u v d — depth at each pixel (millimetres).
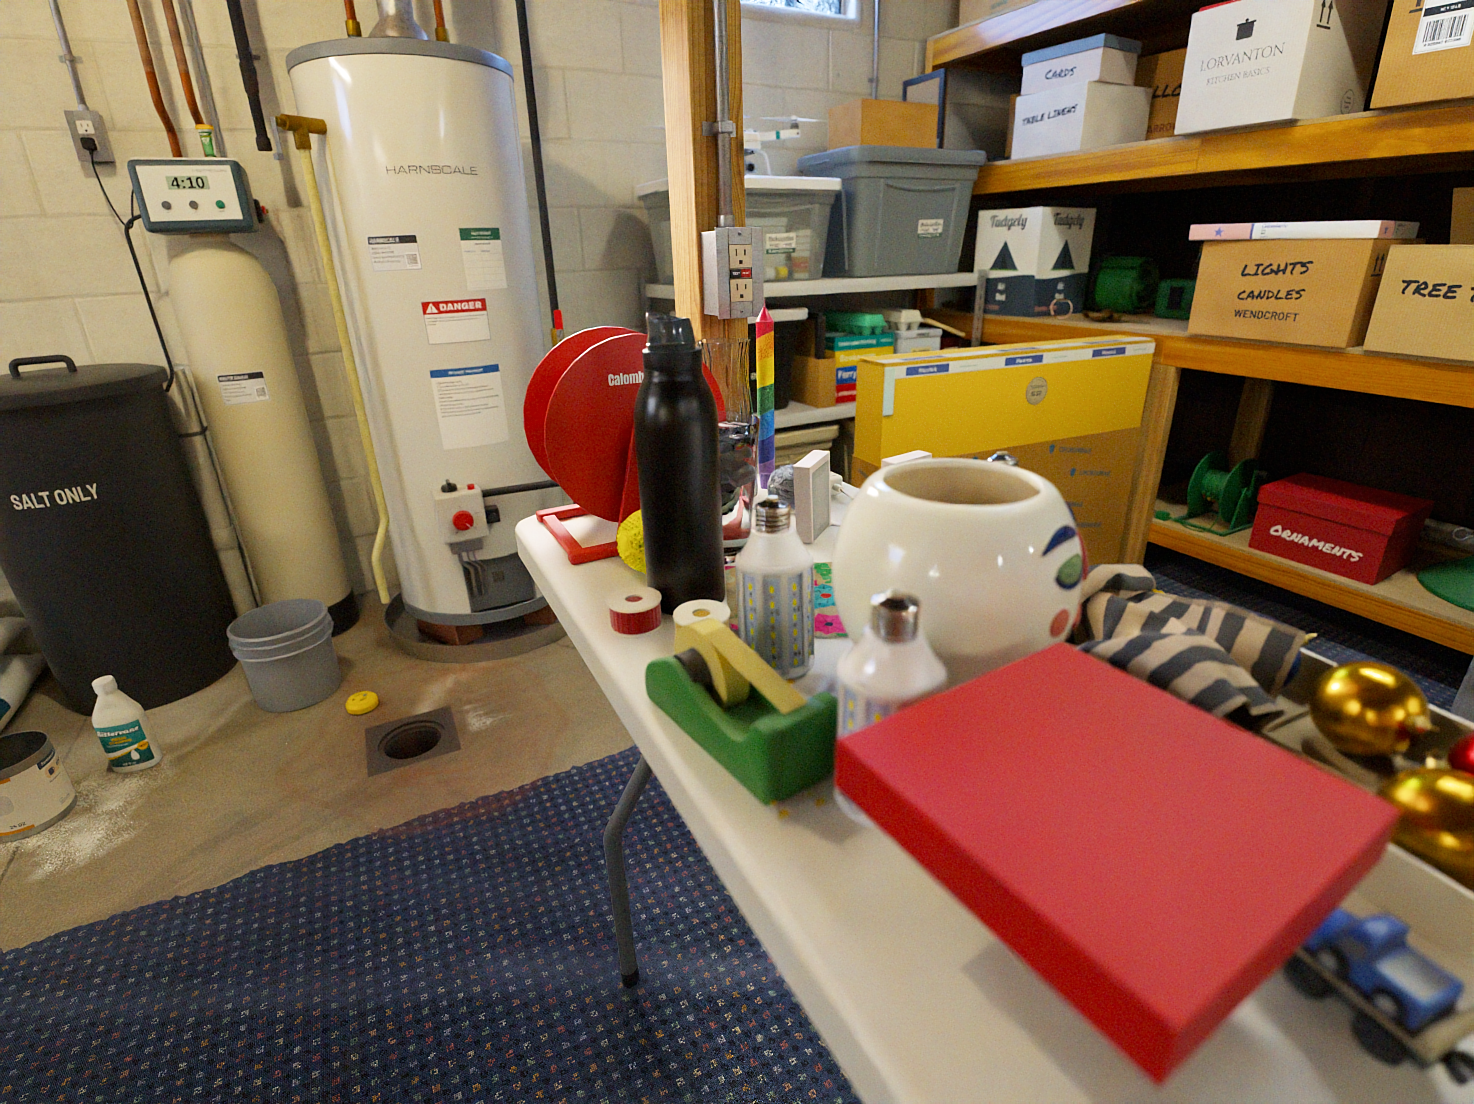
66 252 1793
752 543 524
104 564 1655
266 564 2005
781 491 887
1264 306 1853
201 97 1820
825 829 405
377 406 1799
